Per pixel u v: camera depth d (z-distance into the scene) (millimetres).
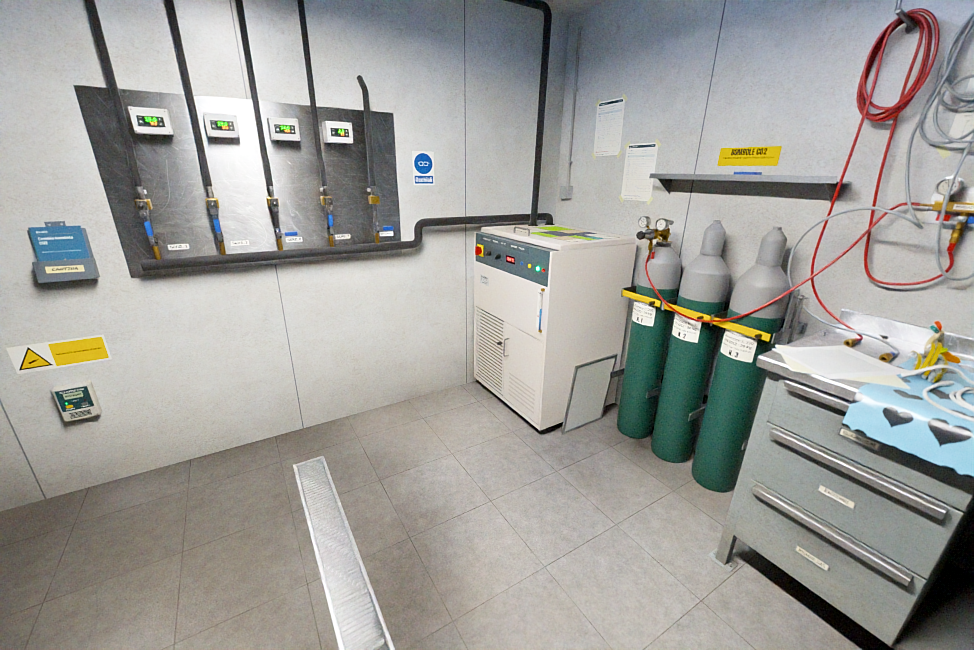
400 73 2125
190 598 1468
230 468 2104
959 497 1008
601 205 2567
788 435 1306
